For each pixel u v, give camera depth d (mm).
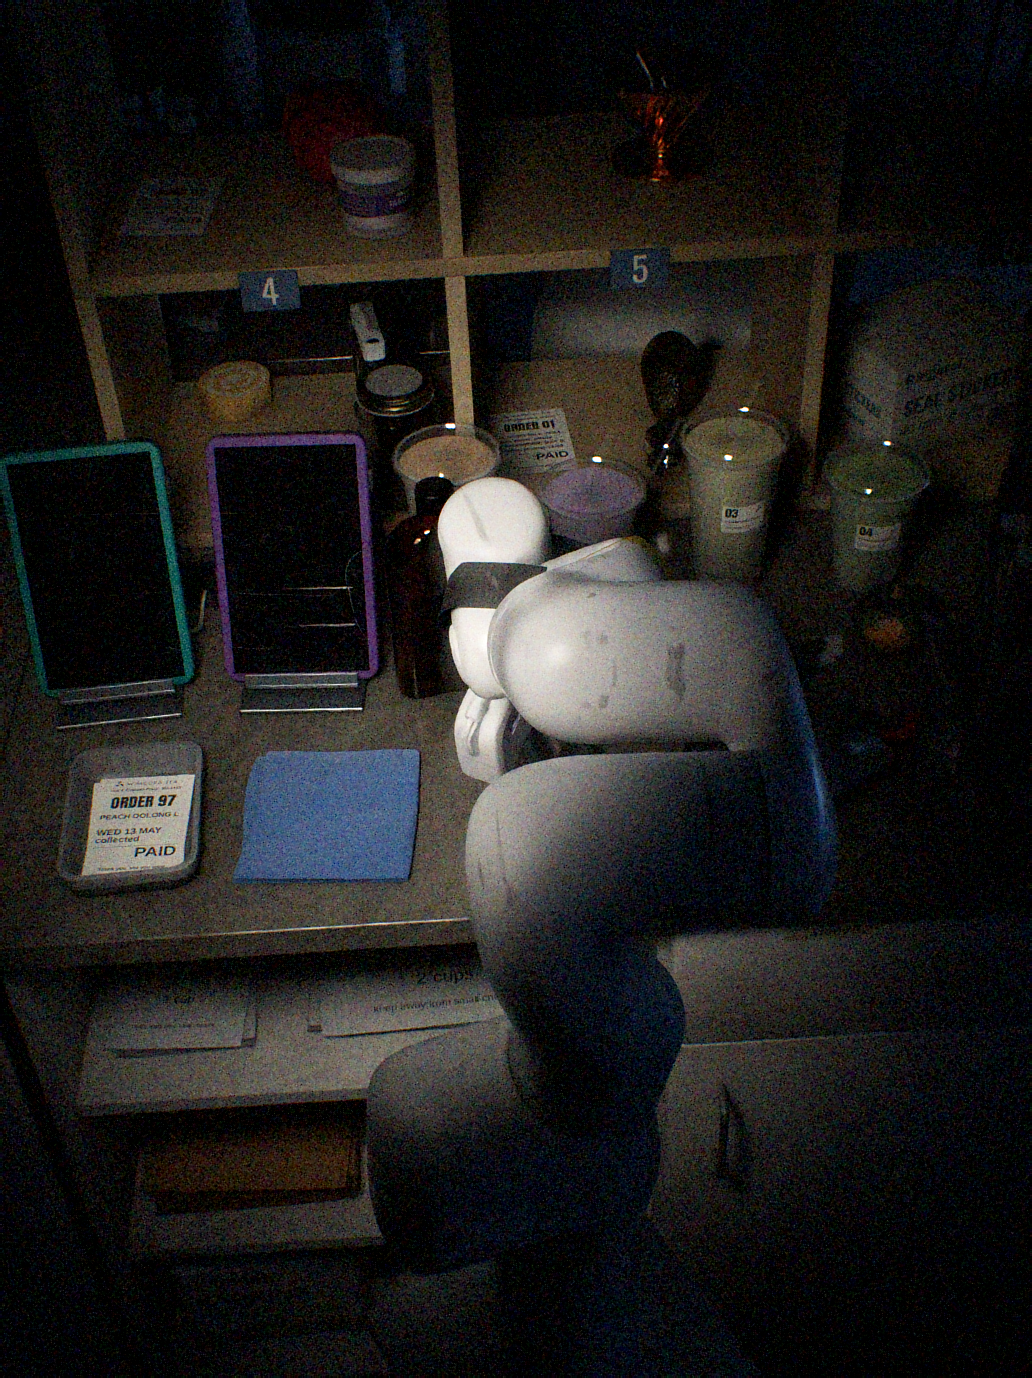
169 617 1512
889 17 4984
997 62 4712
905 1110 1565
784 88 1620
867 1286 1769
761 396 1838
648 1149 1006
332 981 1639
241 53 2397
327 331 2038
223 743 1499
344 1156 1749
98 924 1351
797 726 816
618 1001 804
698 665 855
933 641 1254
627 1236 1035
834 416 1783
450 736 1492
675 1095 1536
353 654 1519
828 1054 1505
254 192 1628
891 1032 1491
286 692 1535
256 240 1556
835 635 1569
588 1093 836
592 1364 1121
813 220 1521
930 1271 1754
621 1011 805
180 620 1514
